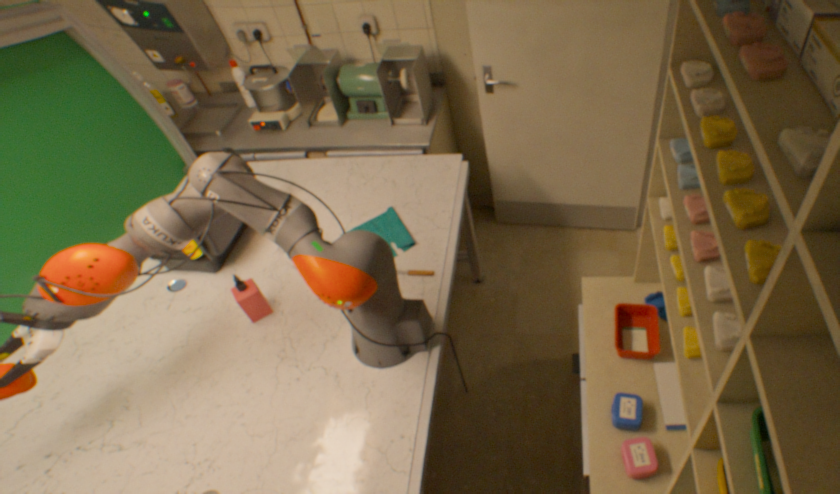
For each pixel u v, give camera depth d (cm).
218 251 176.9
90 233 184.6
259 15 242.1
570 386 248.4
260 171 228.5
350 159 232.0
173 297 180.4
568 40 232.1
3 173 168.6
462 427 236.1
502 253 308.6
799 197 56.3
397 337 155.5
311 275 129.7
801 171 58.1
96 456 143.6
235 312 175.2
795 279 58.7
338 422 147.5
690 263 102.7
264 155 238.3
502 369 255.6
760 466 70.2
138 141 203.7
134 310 176.9
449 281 182.5
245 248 196.0
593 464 135.2
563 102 256.2
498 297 286.1
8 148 170.3
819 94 70.6
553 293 286.9
